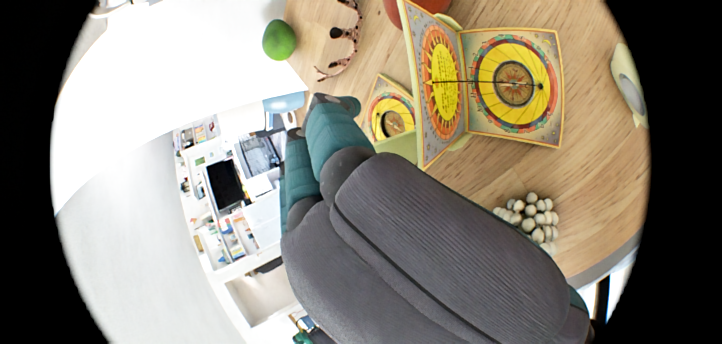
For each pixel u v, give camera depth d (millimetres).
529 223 85
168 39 195
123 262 492
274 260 4087
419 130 86
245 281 3575
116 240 513
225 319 1801
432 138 97
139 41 136
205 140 3286
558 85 66
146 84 218
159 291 798
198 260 2250
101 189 479
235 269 2518
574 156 71
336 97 71
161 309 656
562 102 68
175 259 1489
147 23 125
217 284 2229
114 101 155
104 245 330
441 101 100
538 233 74
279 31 274
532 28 64
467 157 160
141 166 1389
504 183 135
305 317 2366
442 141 108
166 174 2285
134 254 702
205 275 2187
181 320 832
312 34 274
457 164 171
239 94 453
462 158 165
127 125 225
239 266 2577
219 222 2628
